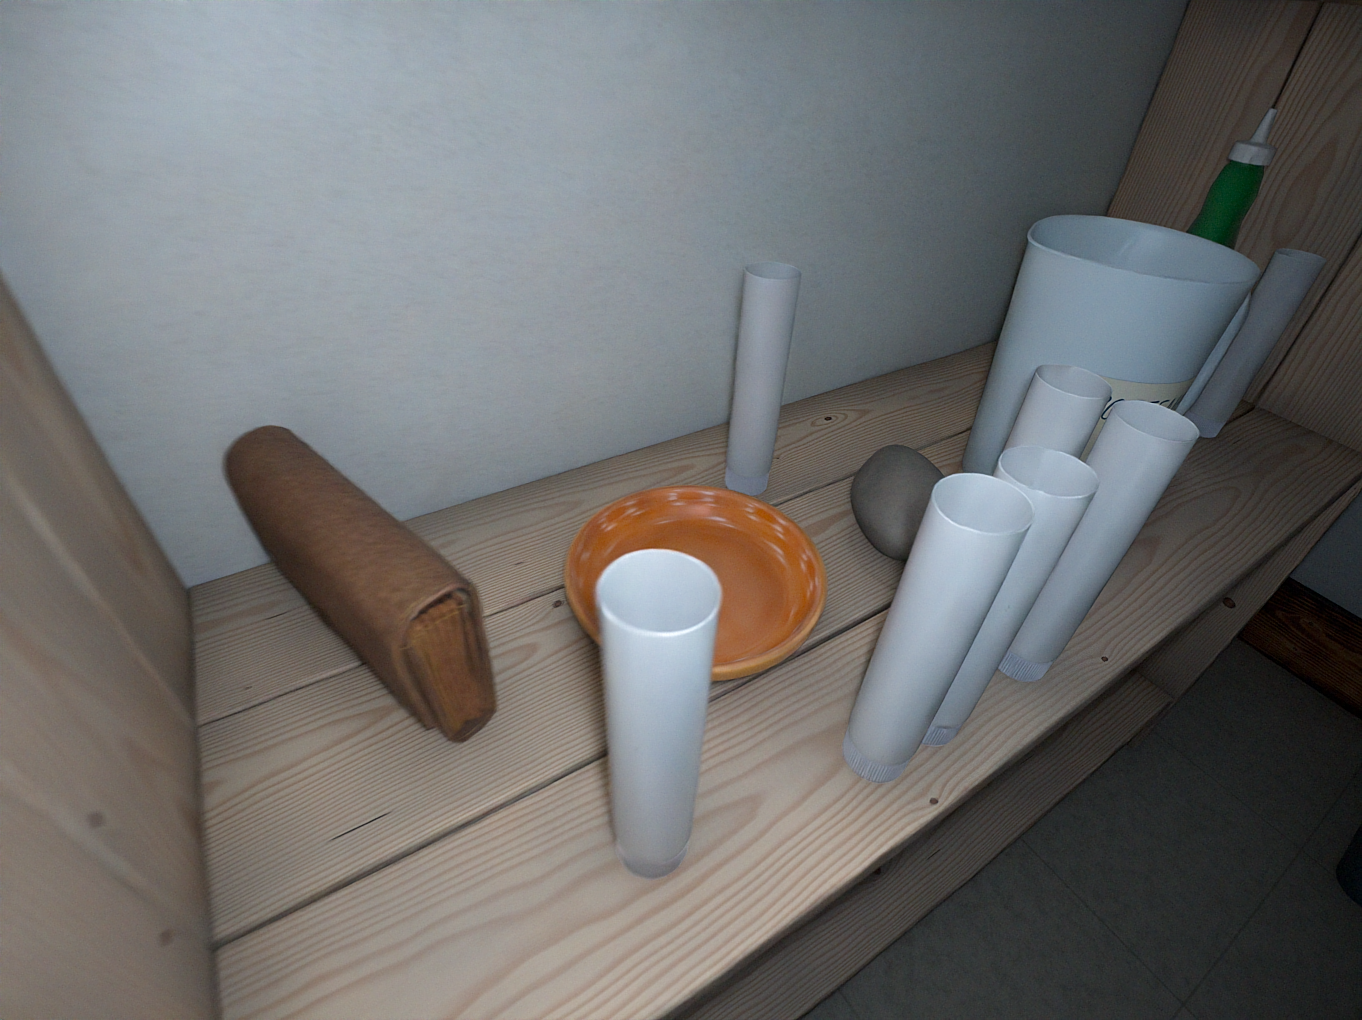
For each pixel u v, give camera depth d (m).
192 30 0.266
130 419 0.336
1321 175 0.550
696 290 0.486
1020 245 0.669
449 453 0.453
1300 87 0.542
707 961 0.256
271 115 0.298
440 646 0.286
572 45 0.349
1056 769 0.734
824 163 0.481
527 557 0.434
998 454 0.474
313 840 0.285
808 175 0.480
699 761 0.235
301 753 0.318
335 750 0.320
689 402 0.547
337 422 0.398
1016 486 0.237
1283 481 0.540
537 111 0.359
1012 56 0.518
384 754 0.320
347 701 0.342
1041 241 0.447
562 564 0.430
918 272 0.608
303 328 0.358
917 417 0.596
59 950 0.163
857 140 0.485
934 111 0.508
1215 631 0.749
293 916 0.261
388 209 0.347
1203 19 0.585
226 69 0.280
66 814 0.190
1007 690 0.364
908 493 0.417
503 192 0.374
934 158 0.537
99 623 0.259
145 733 0.266
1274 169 0.577
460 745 0.326
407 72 0.317
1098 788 0.843
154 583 0.342
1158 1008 0.648
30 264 0.280
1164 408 0.286
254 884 0.270
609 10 0.348
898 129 0.500
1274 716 0.936
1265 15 0.546
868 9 0.428
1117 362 0.390
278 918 0.266
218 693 0.342
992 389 0.465
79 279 0.293
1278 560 0.672
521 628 0.386
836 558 0.444
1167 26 0.598
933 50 0.474
